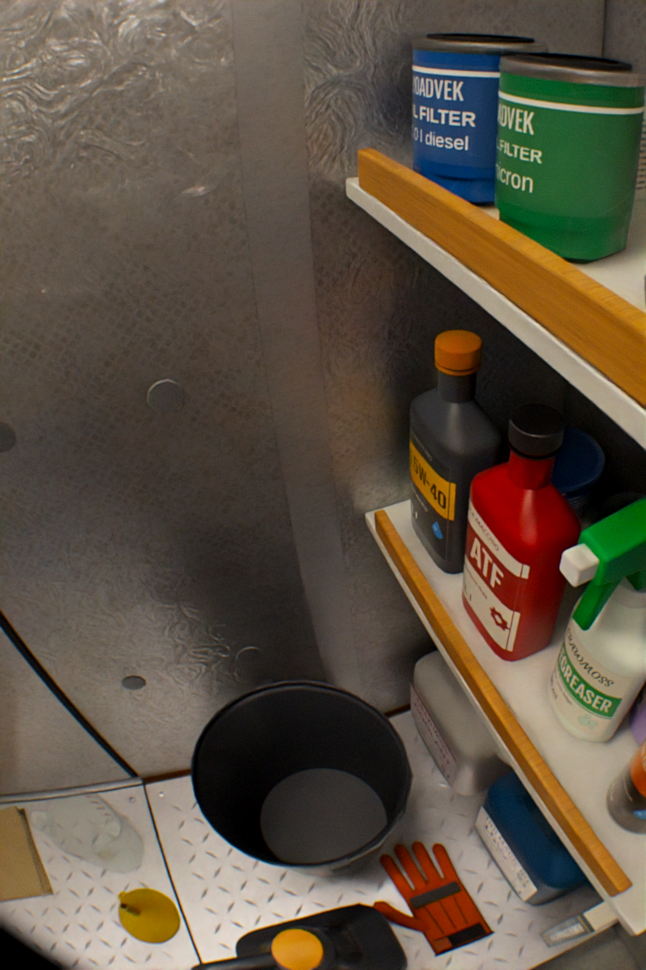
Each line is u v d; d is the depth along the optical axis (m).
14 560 0.505
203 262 0.464
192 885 0.629
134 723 0.698
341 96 0.446
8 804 0.669
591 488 0.625
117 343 0.462
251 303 0.499
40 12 0.316
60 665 0.594
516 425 0.417
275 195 0.462
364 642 0.799
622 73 0.277
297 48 0.412
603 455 0.636
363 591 0.740
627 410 0.231
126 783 0.762
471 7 0.449
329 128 0.455
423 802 0.791
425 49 0.372
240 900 0.620
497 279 0.301
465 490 0.534
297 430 0.579
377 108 0.463
